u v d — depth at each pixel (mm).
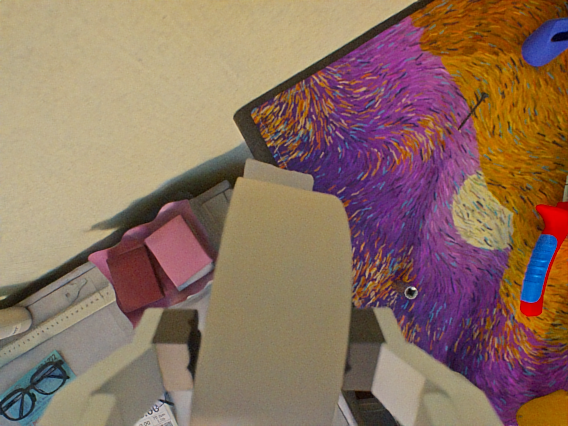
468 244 374
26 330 607
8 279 534
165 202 579
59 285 595
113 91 258
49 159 297
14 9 167
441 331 384
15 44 184
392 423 1054
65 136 279
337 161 382
